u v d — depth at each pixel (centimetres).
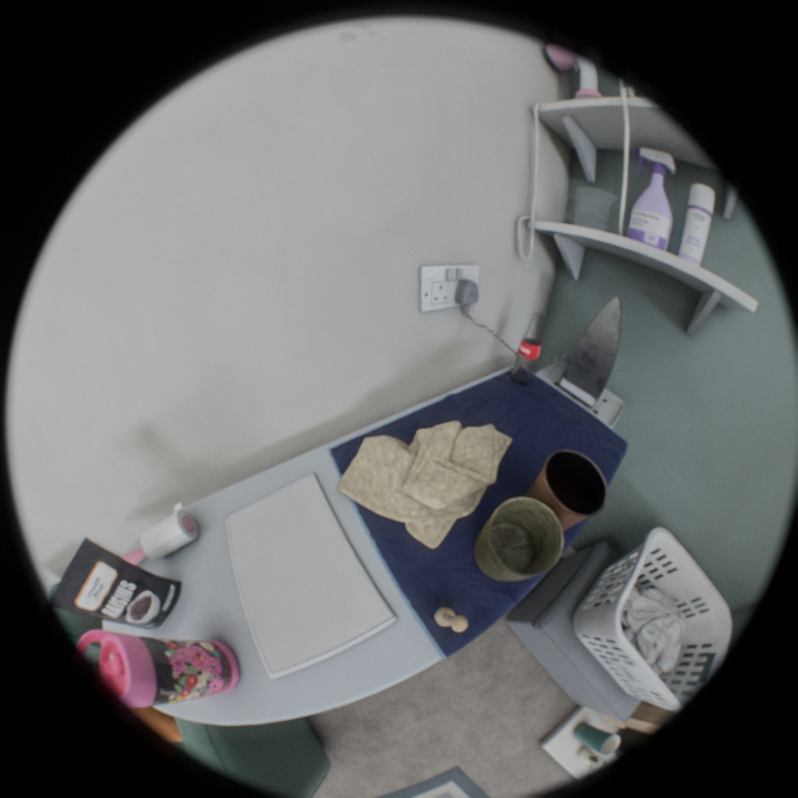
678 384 30.3
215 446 31.5
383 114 12.9
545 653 43.4
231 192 12.9
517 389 47.6
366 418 48.4
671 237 17.5
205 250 15.7
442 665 57.6
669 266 16.3
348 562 23.2
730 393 16.7
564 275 49.1
